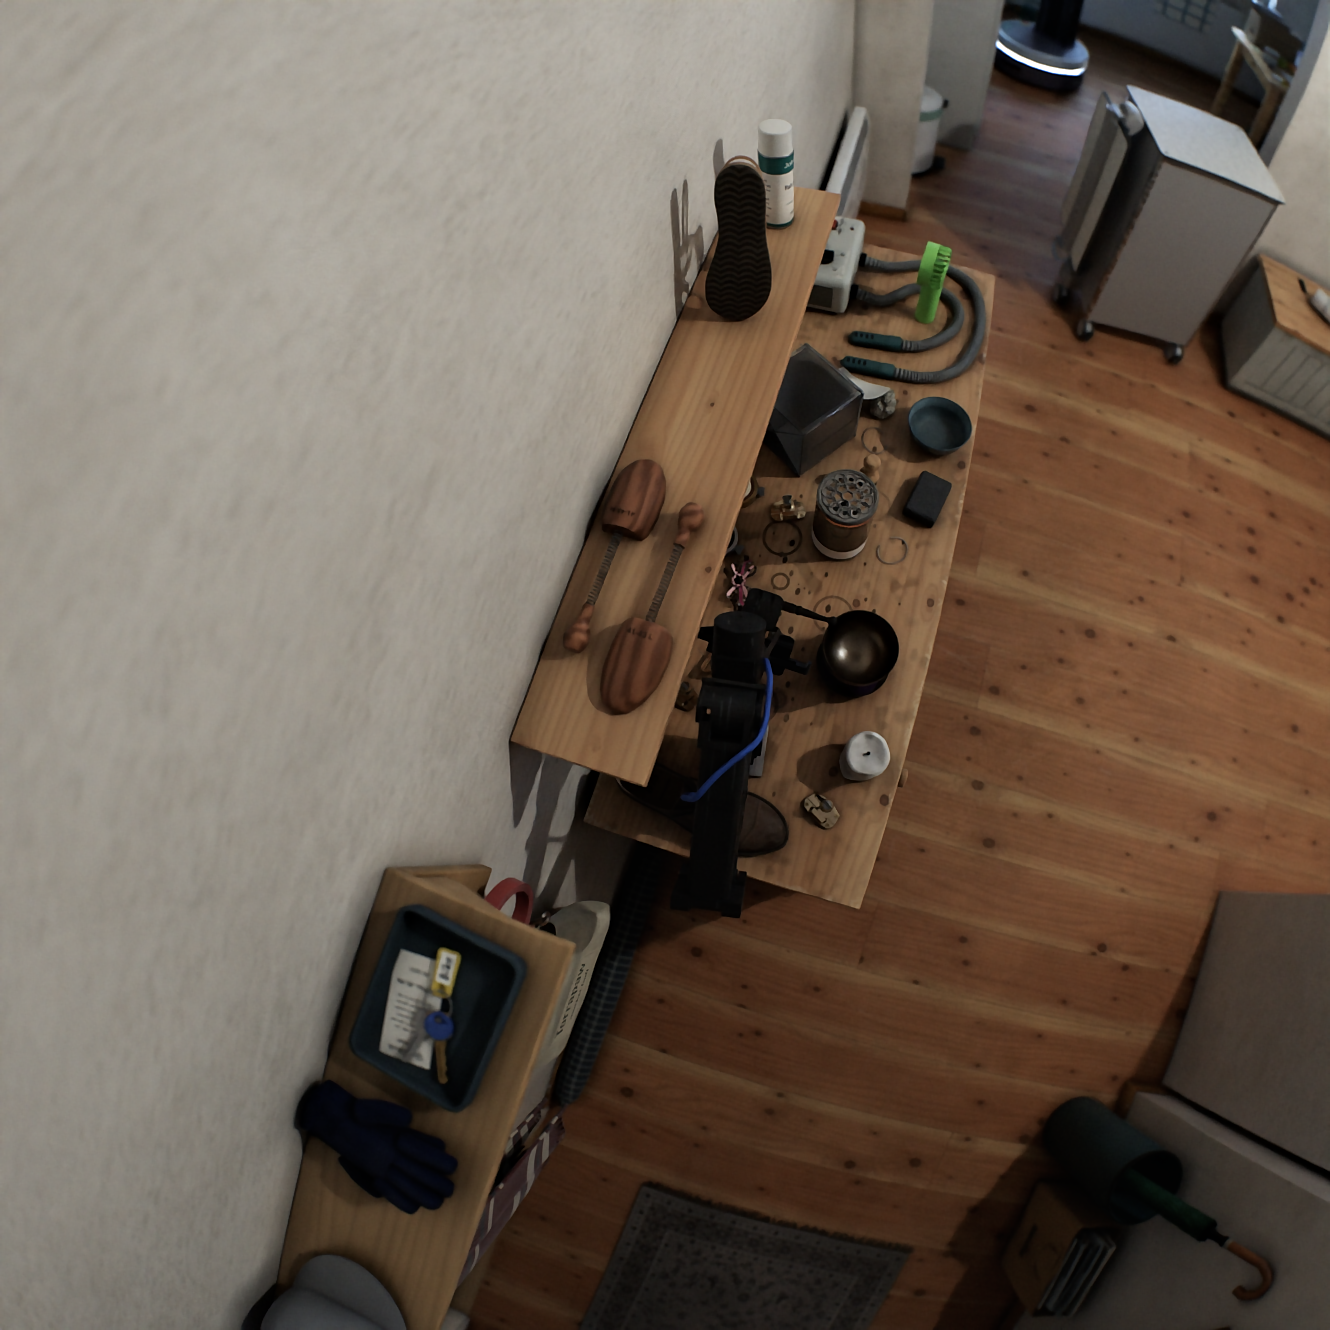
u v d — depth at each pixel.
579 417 0.732
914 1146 1.547
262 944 0.444
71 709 0.260
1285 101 1.042
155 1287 0.313
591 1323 1.496
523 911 0.831
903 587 1.186
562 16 0.408
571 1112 1.699
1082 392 2.018
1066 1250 1.127
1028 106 2.441
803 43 1.081
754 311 0.891
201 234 0.244
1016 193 2.283
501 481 0.616
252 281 0.286
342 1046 0.563
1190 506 1.868
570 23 0.422
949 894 1.716
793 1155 1.590
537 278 0.550
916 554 1.198
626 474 0.854
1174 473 1.903
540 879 1.092
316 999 0.529
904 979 1.677
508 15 0.355
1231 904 1.496
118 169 0.185
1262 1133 0.956
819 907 1.759
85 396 0.222
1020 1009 1.604
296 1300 0.454
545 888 1.134
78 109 0.149
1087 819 1.703
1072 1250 1.130
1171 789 1.679
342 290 0.350
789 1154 1.592
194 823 0.359
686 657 0.804
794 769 1.136
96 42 0.134
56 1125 0.250
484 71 0.368
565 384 0.674
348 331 0.369
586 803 1.236
